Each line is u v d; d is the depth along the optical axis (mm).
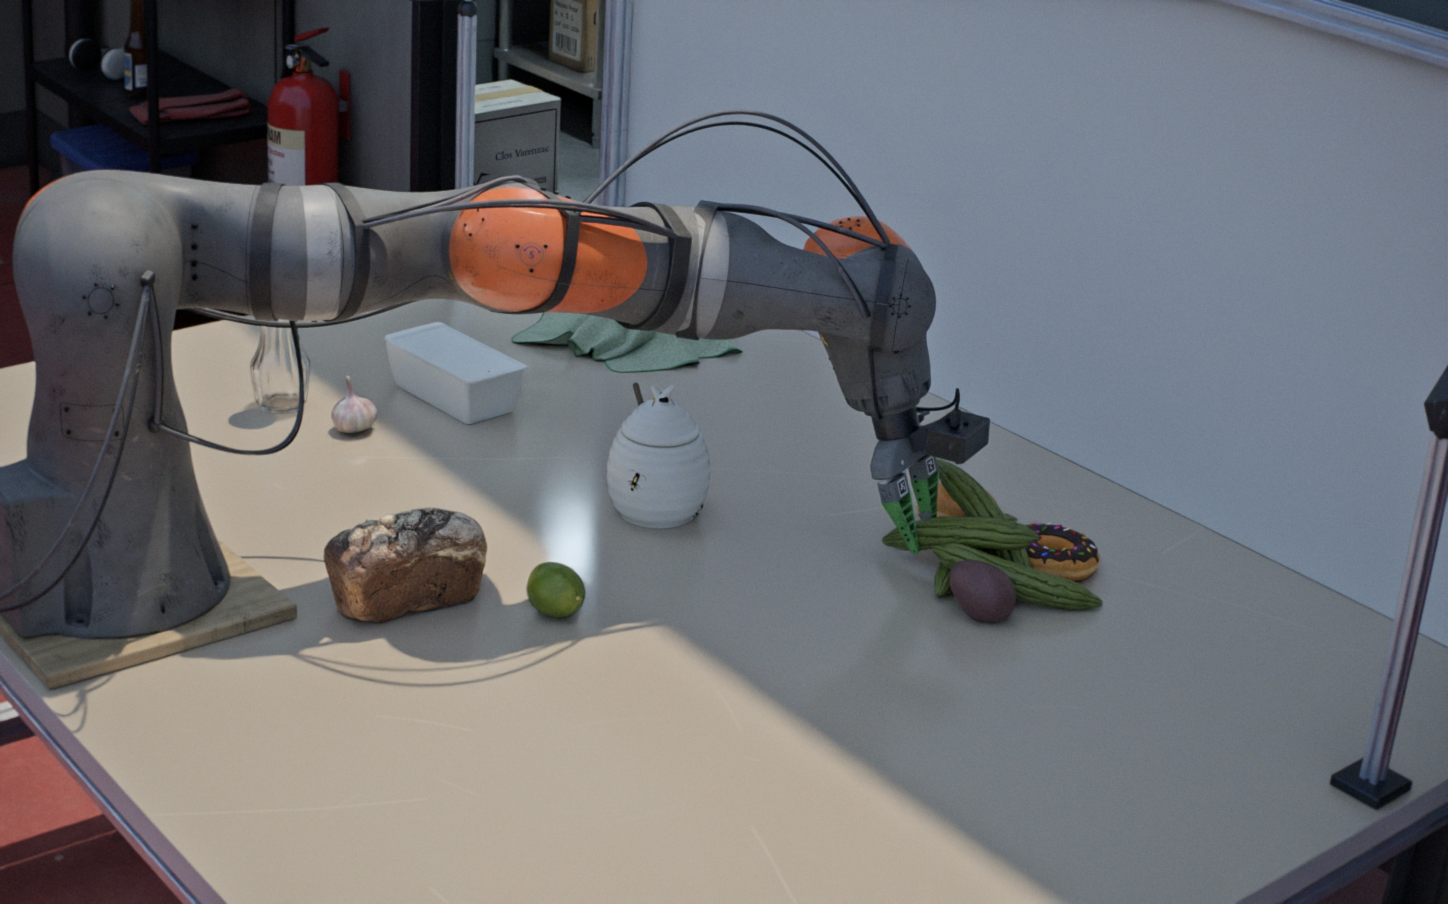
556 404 2807
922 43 2774
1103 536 2539
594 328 2980
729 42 3080
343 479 2568
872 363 2297
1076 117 2595
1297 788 2051
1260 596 2418
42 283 2020
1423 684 2248
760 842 1931
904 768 2056
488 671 2180
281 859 1861
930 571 2434
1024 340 2750
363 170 4412
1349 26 2224
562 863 1885
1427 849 2539
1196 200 2477
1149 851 1944
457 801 1963
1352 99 2270
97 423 2087
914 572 2430
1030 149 2667
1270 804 2023
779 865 1900
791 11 2960
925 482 2426
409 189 4270
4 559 2130
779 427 2778
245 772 1983
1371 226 2289
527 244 2130
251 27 4713
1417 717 2184
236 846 1874
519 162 4482
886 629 2306
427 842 1901
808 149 2241
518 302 2166
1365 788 2032
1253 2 2309
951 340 2857
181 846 1867
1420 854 2549
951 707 2164
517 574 2374
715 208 2281
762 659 2233
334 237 2119
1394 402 2316
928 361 2364
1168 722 2156
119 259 2023
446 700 2124
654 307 2230
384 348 2952
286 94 4290
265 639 2211
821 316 2259
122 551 2146
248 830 1898
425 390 2777
